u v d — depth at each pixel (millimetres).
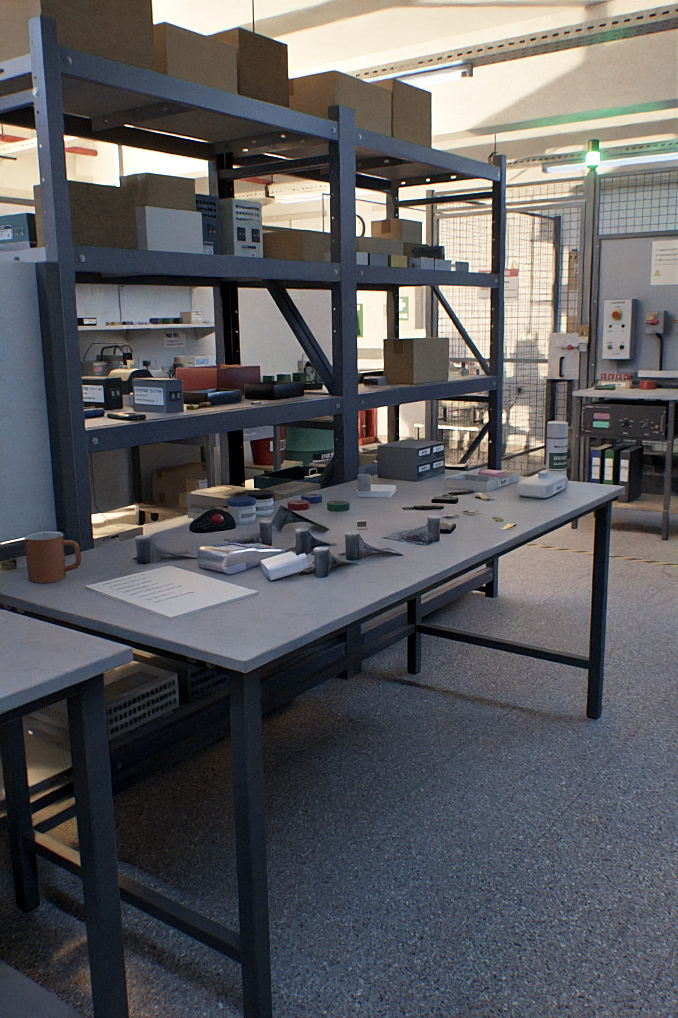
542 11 5437
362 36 5870
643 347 5649
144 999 1781
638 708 3068
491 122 5822
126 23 2350
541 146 8166
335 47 6099
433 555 2061
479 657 3555
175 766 2721
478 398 4182
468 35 5809
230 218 2847
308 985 1813
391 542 2187
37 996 1519
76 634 1337
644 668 3415
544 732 2903
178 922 1721
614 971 1836
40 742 2405
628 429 5350
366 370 3849
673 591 4359
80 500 2279
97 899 1325
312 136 2892
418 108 3584
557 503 2611
